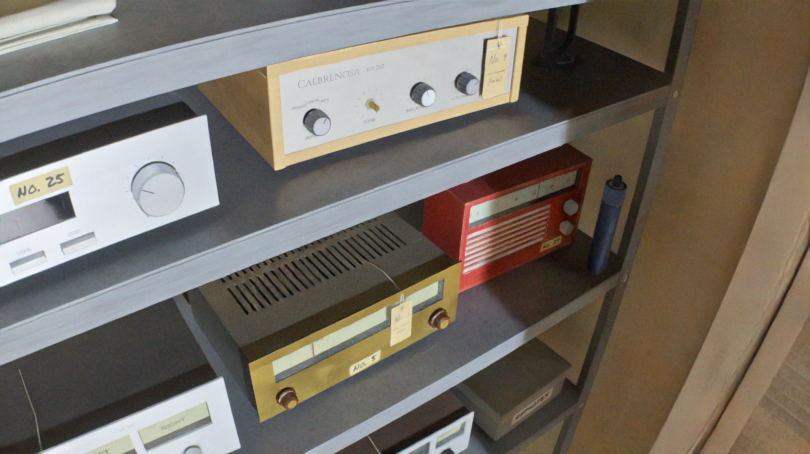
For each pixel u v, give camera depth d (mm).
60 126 494
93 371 664
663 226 1085
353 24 496
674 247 1078
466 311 975
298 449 760
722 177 949
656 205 1084
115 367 672
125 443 647
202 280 531
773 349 1000
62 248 467
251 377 726
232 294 884
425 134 696
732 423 1122
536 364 1243
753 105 861
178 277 514
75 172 452
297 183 607
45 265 471
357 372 853
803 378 973
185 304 967
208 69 440
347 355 820
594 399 1390
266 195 589
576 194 1045
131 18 468
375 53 598
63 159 442
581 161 1005
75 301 462
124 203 493
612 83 845
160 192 485
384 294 821
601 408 1378
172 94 544
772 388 1034
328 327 768
